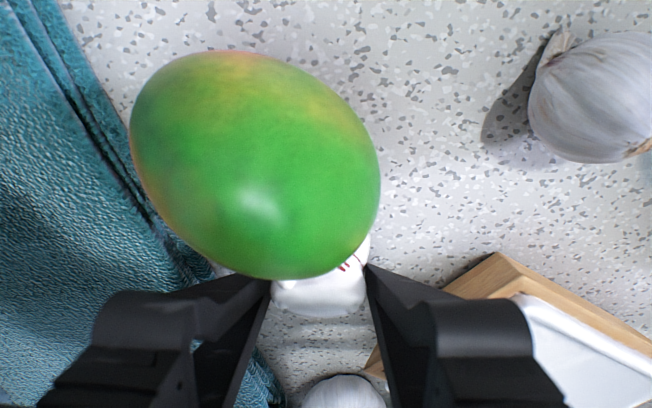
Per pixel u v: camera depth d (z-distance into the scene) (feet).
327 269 0.304
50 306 0.653
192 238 0.278
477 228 0.595
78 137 0.456
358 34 0.449
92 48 0.469
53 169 0.483
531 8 0.423
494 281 0.530
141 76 0.487
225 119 0.271
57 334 0.699
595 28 0.430
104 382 0.214
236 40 0.459
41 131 0.453
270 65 0.333
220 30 0.453
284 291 0.398
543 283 0.519
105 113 0.499
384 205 0.579
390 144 0.525
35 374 0.786
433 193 0.564
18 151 0.472
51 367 0.767
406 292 0.362
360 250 0.487
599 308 0.655
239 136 0.261
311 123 0.287
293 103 0.294
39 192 0.508
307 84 0.327
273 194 0.250
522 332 0.249
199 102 0.284
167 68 0.334
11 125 0.451
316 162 0.271
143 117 0.310
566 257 0.621
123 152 0.530
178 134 0.270
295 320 0.732
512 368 0.232
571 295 0.587
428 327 0.264
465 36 0.444
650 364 0.535
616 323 0.563
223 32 0.454
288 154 0.262
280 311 0.719
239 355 0.368
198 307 0.273
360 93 0.489
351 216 0.291
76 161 0.474
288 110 0.286
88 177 0.487
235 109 0.277
